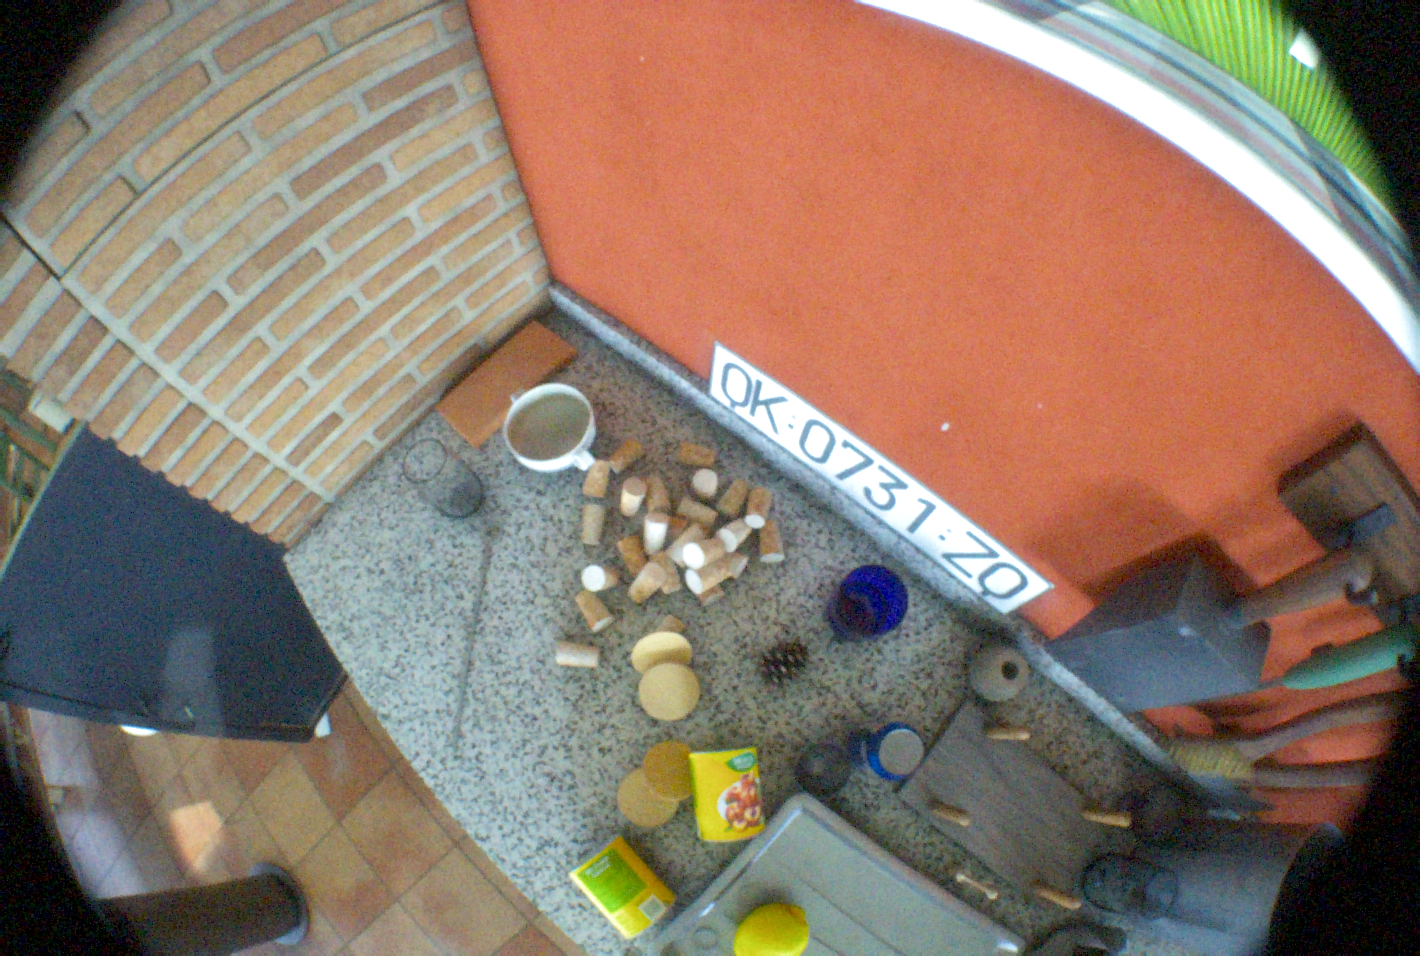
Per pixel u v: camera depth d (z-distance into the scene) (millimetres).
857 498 648
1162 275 219
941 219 312
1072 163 218
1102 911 422
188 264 374
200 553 656
